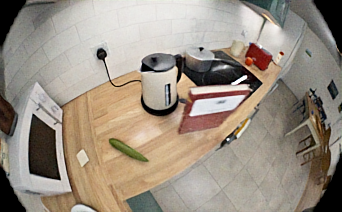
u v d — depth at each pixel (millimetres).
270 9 303
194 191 952
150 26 474
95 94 527
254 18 753
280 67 975
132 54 552
